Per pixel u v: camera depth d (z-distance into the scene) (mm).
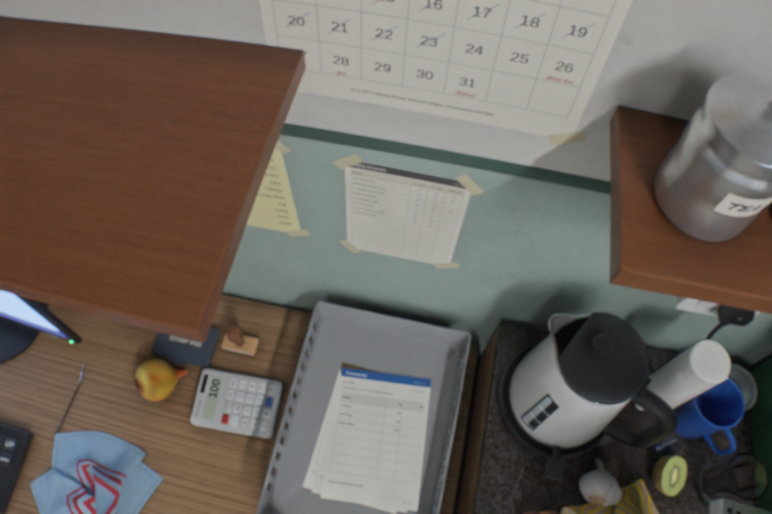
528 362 803
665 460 799
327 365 966
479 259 807
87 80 509
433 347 986
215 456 951
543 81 506
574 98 516
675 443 852
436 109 567
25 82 508
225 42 534
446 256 816
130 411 981
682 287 431
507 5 445
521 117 552
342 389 945
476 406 1034
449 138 602
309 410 928
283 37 522
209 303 412
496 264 809
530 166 613
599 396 668
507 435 857
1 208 440
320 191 738
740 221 411
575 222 684
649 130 496
